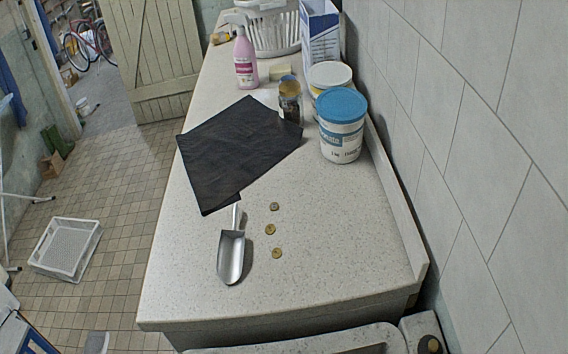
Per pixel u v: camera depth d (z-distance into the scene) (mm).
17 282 1753
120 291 1655
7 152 2106
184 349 600
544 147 226
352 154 734
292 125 833
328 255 584
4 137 2074
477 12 305
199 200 715
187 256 626
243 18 936
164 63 2563
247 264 596
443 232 468
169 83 2653
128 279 1709
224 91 1092
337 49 869
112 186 2340
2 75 1956
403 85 582
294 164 773
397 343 485
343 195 681
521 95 252
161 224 697
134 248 1869
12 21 2137
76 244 1946
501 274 309
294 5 1098
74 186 2432
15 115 2170
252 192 728
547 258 227
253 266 591
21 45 2288
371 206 648
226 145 861
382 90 717
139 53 2497
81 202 2264
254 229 653
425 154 517
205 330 552
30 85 2440
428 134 496
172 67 2588
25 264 1866
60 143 2687
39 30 2339
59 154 2623
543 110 222
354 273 549
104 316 1546
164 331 551
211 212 700
